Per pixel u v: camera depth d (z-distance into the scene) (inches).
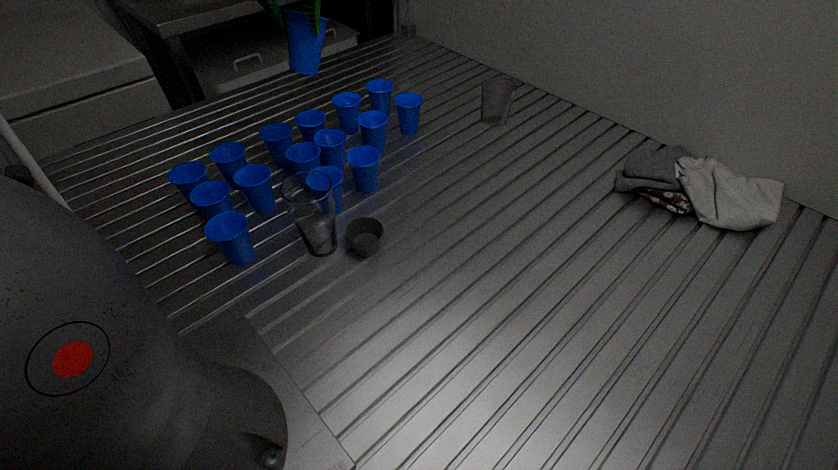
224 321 25.12
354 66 48.39
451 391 22.28
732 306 26.07
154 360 10.20
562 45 40.28
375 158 32.25
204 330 24.70
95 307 8.35
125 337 9.04
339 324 25.03
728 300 26.37
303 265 28.11
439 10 49.46
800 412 21.63
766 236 30.19
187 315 25.39
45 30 45.55
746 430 21.01
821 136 29.45
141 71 41.99
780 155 31.86
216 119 40.41
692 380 23.26
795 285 27.21
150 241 29.51
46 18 47.91
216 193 29.67
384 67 48.17
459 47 50.20
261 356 22.95
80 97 39.64
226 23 69.50
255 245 29.32
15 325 7.10
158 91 44.27
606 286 27.06
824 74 27.65
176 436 12.82
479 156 36.58
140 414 10.19
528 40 42.74
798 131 30.27
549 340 24.38
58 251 8.00
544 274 27.70
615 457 20.12
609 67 38.02
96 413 8.67
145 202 32.28
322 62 48.96
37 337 7.34
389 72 47.33
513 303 26.12
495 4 43.38
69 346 7.80
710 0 30.04
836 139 28.94
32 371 7.30
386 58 49.78
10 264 7.26
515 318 25.38
